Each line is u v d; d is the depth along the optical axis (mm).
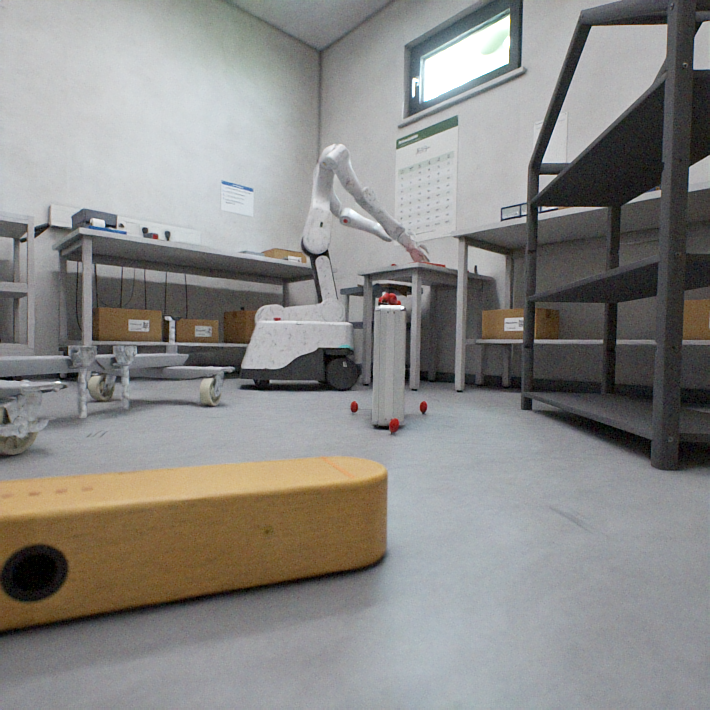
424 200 3635
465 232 2639
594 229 2488
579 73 2790
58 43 3136
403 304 3801
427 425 1547
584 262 2775
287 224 4365
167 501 453
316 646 401
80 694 341
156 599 451
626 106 2607
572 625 439
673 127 998
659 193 1953
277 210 4289
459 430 1465
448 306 3482
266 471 560
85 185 3269
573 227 2456
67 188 3199
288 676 364
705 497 834
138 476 529
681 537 652
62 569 421
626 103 2607
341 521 522
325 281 2812
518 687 357
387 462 1042
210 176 3861
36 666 370
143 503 446
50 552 417
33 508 422
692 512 755
